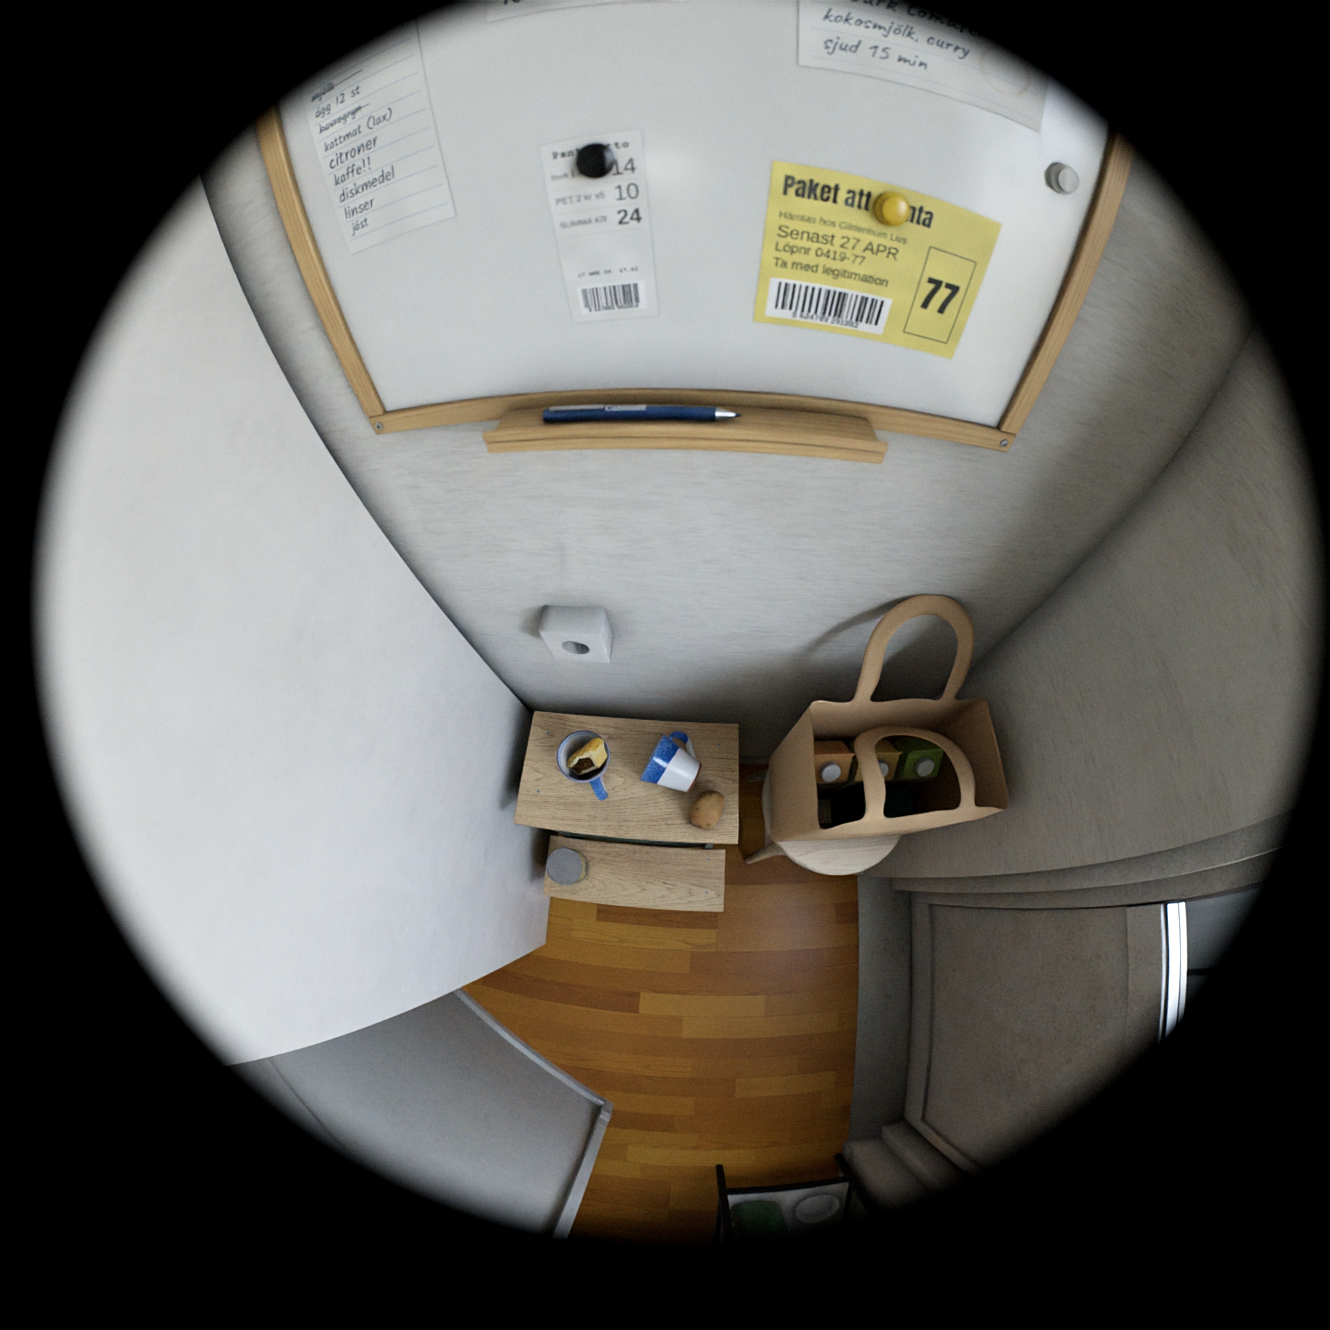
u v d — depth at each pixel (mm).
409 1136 263
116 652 123
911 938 887
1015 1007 447
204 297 140
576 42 91
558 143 142
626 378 278
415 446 339
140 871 106
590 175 158
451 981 475
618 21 81
